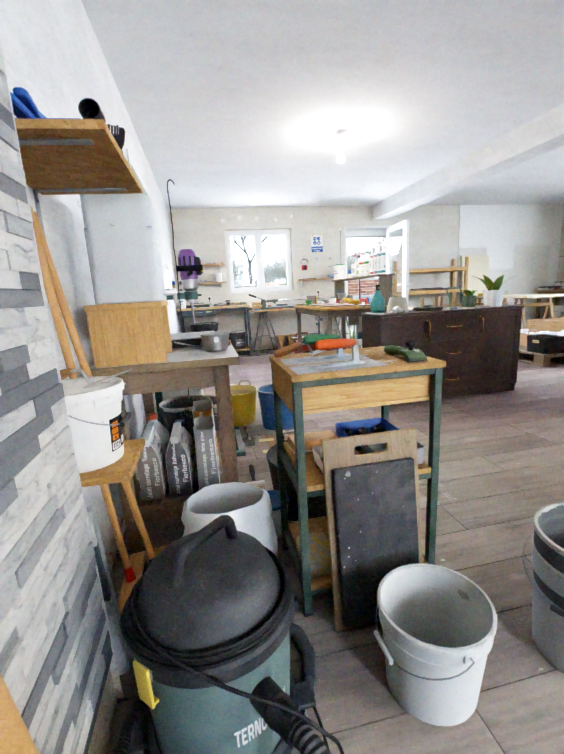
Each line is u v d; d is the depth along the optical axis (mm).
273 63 2488
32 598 612
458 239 7489
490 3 2030
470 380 3498
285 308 6392
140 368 1378
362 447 1309
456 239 7481
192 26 2095
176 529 1746
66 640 706
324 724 918
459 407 3233
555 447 2360
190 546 737
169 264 5713
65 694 673
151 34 2138
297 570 1315
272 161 4371
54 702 644
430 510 1244
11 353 613
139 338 1375
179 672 651
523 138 3686
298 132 3609
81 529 851
